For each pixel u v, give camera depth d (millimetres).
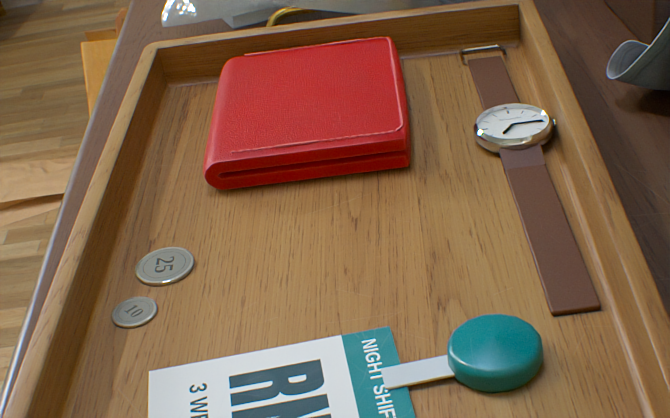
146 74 512
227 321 372
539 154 433
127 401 342
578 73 513
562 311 348
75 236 390
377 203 425
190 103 530
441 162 446
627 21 548
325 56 513
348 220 417
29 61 2914
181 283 396
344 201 430
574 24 564
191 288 392
